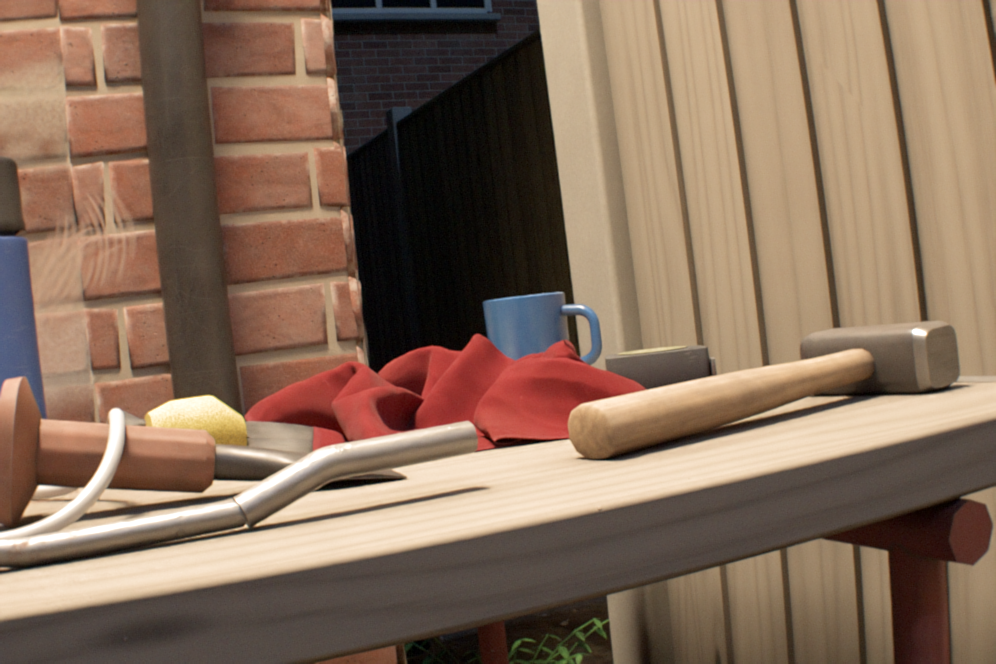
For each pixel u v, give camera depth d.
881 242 0.845
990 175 0.731
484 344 0.744
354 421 0.669
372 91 8.946
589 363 1.040
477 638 2.820
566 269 3.662
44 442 0.510
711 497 0.436
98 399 1.076
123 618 0.342
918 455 0.484
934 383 0.621
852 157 0.867
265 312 1.148
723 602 1.104
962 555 0.495
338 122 1.188
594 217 1.223
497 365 0.741
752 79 0.975
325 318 1.177
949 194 0.774
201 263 1.046
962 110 0.749
